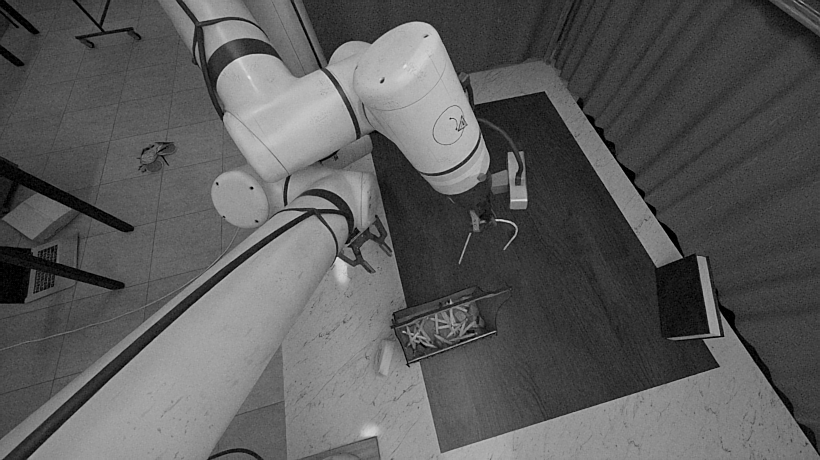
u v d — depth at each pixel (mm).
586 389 818
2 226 1876
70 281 1698
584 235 1023
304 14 690
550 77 1378
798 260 719
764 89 710
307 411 805
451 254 998
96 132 2217
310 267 328
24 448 120
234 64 357
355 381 835
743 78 741
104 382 146
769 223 750
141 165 2075
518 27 1273
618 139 1176
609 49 1119
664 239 1013
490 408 802
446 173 372
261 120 342
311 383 835
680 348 861
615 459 750
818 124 636
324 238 368
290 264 304
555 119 1261
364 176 501
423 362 854
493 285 950
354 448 753
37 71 2536
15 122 2274
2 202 1867
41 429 125
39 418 157
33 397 1453
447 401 810
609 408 799
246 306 246
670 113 932
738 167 786
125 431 160
